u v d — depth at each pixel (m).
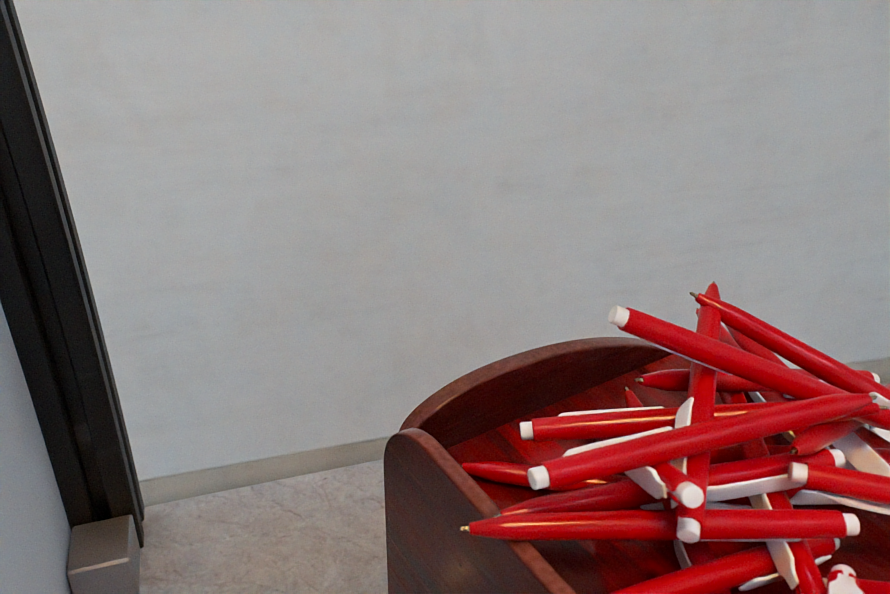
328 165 1.390
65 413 0.540
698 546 0.344
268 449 1.665
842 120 1.592
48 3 1.180
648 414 0.357
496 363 0.414
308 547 0.611
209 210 1.381
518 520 0.315
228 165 1.351
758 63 1.489
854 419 0.364
